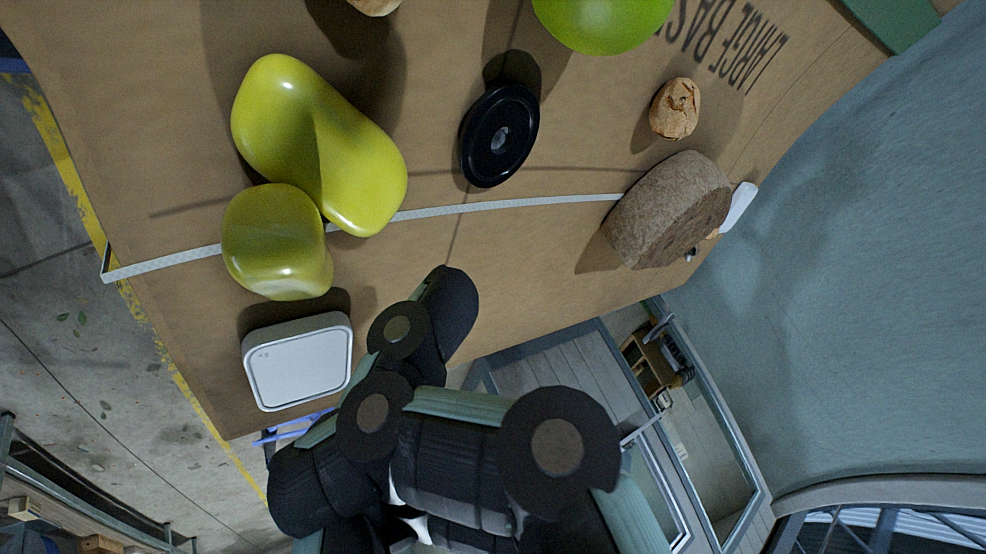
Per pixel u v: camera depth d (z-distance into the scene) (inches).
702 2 6.53
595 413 2.23
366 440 2.89
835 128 15.08
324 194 5.90
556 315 17.87
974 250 13.14
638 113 9.07
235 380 10.66
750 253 21.41
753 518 88.19
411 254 9.91
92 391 46.65
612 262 16.07
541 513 2.02
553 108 7.95
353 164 5.68
